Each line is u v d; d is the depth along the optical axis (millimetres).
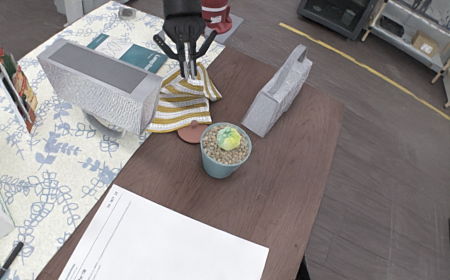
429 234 1391
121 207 474
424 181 1622
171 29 518
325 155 624
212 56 746
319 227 1317
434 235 1393
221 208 508
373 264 1240
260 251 472
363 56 2349
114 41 704
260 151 597
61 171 485
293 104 700
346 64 2197
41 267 383
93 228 442
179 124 584
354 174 1545
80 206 456
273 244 484
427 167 1703
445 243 1373
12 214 418
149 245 446
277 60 2024
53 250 403
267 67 767
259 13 2399
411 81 2315
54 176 476
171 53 526
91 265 407
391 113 1955
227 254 460
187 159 554
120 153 530
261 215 513
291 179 570
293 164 593
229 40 2060
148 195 497
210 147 493
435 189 1601
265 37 2177
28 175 465
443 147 1869
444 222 1459
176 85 569
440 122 2052
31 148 493
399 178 1594
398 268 1243
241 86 702
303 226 514
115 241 438
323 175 590
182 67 542
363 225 1361
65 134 527
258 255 467
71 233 428
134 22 780
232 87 694
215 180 539
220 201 516
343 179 1511
